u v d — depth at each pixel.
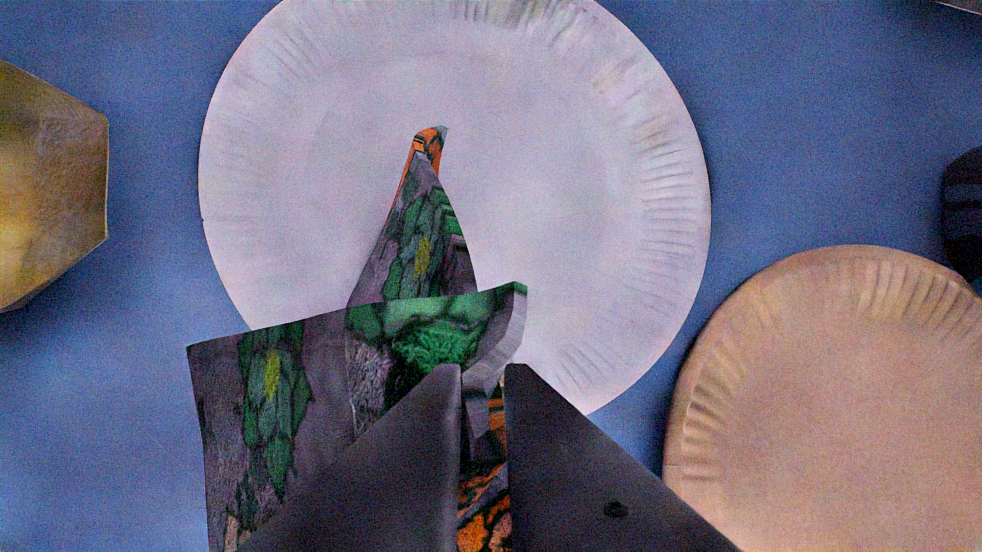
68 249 0.271
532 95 0.359
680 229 0.344
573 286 0.340
